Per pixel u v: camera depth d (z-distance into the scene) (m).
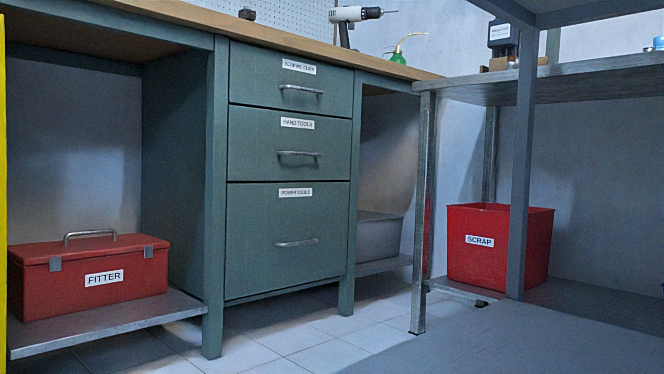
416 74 1.680
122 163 1.621
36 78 1.429
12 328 1.008
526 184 1.065
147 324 1.083
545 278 1.440
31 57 1.371
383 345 1.339
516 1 0.959
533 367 0.724
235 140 1.204
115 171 1.606
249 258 1.261
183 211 1.375
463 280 1.402
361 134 2.230
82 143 1.528
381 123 2.137
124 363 1.176
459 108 1.839
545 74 1.114
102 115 1.565
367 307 1.677
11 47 1.337
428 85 1.357
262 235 1.286
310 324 1.486
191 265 1.342
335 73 1.445
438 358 0.741
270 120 1.279
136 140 1.649
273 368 1.170
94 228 1.571
